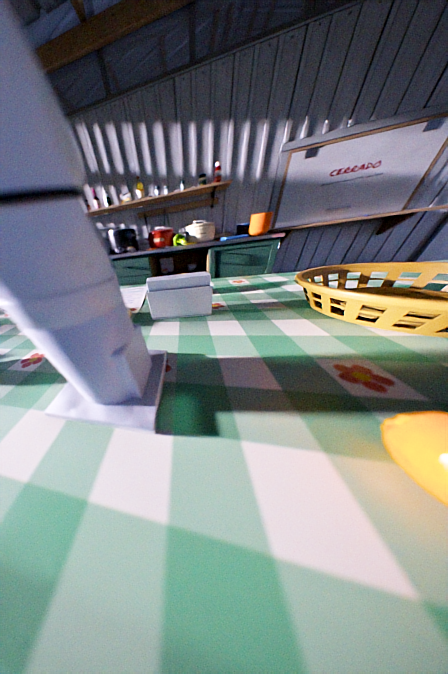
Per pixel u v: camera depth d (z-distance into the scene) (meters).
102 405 0.176
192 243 1.544
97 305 0.112
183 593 0.083
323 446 0.129
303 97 1.228
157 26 1.179
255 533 0.096
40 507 0.119
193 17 1.113
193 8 1.094
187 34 2.084
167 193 1.560
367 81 1.139
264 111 1.300
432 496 0.100
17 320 0.108
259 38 1.118
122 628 0.077
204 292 0.335
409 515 0.095
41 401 0.208
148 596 0.083
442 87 1.108
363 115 1.231
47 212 0.073
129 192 1.694
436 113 1.170
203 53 2.386
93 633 0.077
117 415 0.163
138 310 0.459
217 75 1.235
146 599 0.083
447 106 1.145
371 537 0.090
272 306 0.371
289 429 0.143
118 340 0.137
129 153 1.598
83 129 1.552
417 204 1.469
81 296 0.102
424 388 0.160
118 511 0.112
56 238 0.080
